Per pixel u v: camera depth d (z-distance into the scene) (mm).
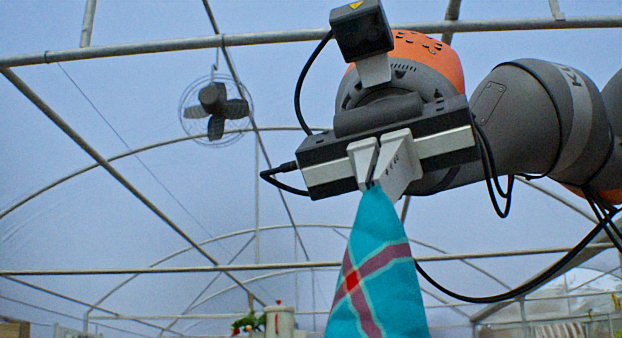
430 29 1527
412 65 519
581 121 646
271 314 3108
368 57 489
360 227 350
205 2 3099
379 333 314
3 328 1406
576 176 716
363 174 378
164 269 4403
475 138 428
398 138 420
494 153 650
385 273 333
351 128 447
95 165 4730
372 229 348
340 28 473
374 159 413
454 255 4315
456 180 646
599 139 676
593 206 715
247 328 3022
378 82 486
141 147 4753
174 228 3402
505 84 662
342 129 449
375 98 497
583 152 668
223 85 3349
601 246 4267
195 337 10082
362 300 324
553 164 663
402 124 434
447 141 427
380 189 361
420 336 326
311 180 456
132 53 1567
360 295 326
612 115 759
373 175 373
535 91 638
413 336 322
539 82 640
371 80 488
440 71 542
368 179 369
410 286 337
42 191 4684
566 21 1510
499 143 648
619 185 760
